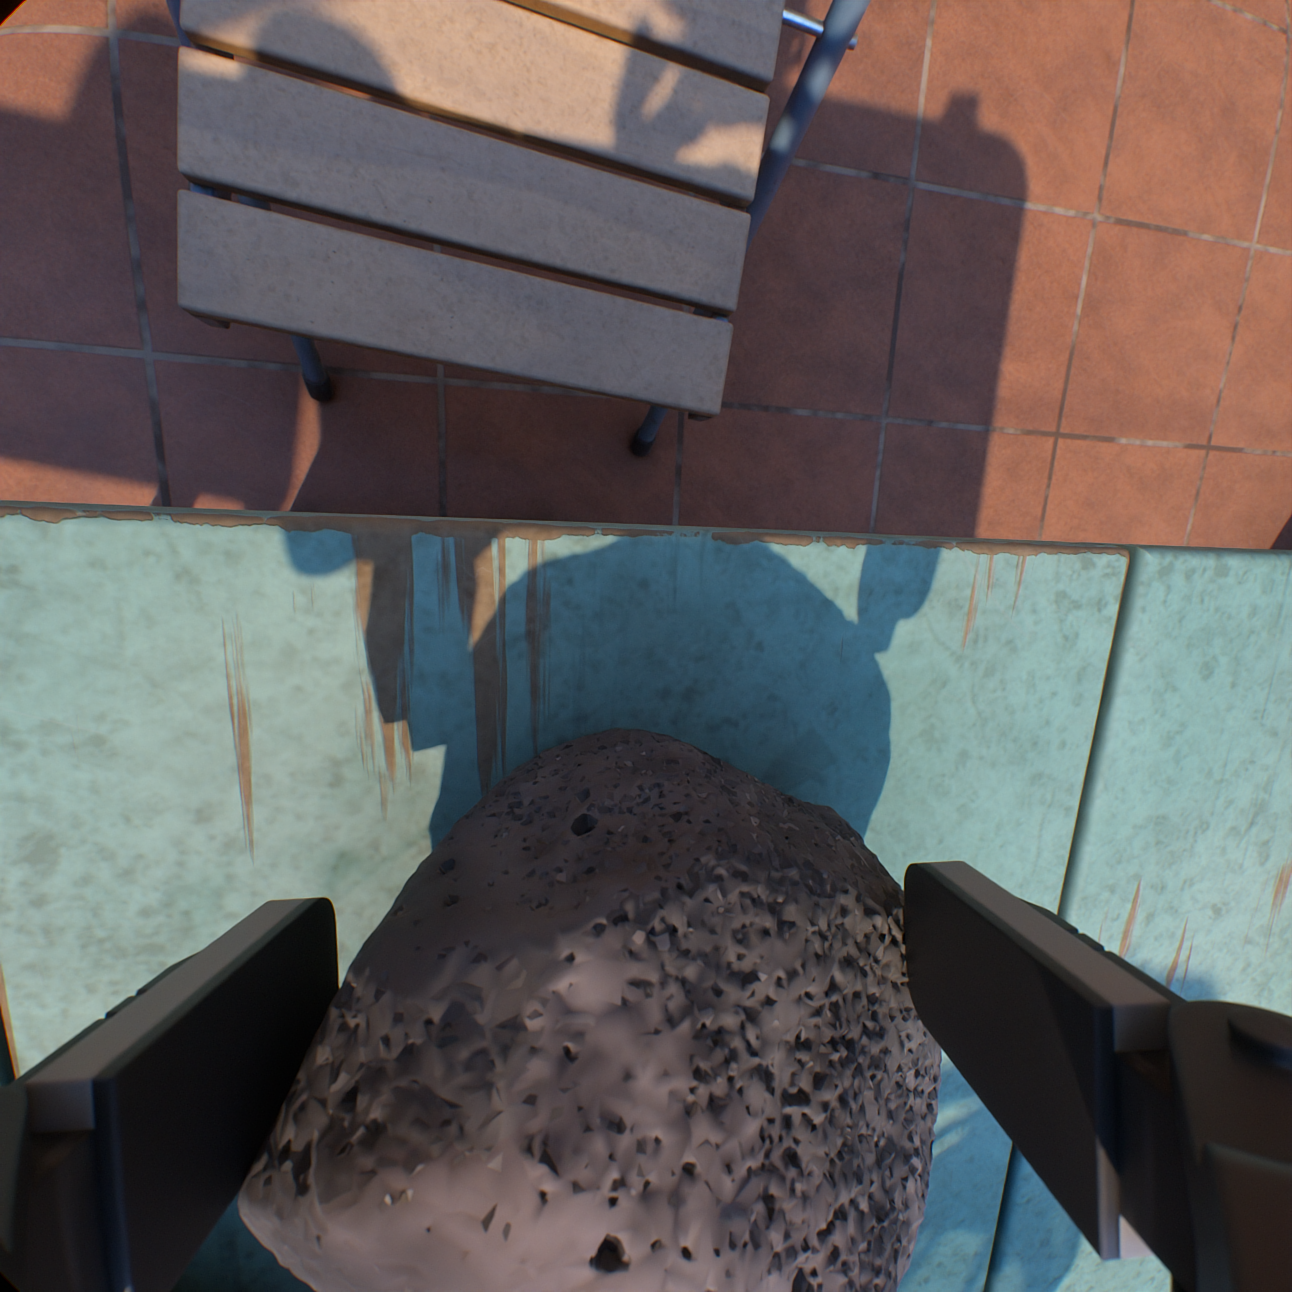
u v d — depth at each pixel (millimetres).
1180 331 997
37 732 104
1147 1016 55
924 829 152
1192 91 914
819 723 138
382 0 319
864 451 917
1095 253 934
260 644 109
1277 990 199
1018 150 873
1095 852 167
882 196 843
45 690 103
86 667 103
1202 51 904
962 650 143
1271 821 181
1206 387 1031
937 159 850
